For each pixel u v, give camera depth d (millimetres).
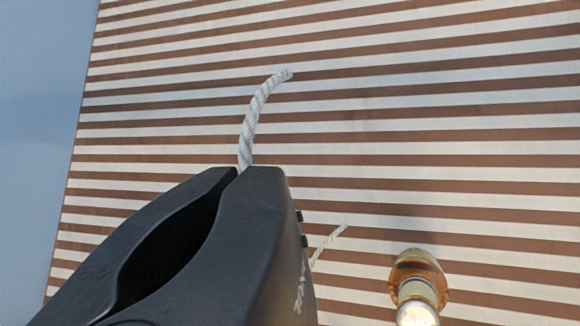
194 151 541
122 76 629
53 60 604
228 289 89
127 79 623
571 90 383
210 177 147
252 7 557
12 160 543
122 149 594
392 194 426
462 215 395
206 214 137
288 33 524
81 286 100
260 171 145
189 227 131
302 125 486
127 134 597
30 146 568
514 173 386
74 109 641
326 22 505
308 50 506
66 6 627
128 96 613
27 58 564
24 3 561
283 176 142
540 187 375
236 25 561
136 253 110
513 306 362
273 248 99
